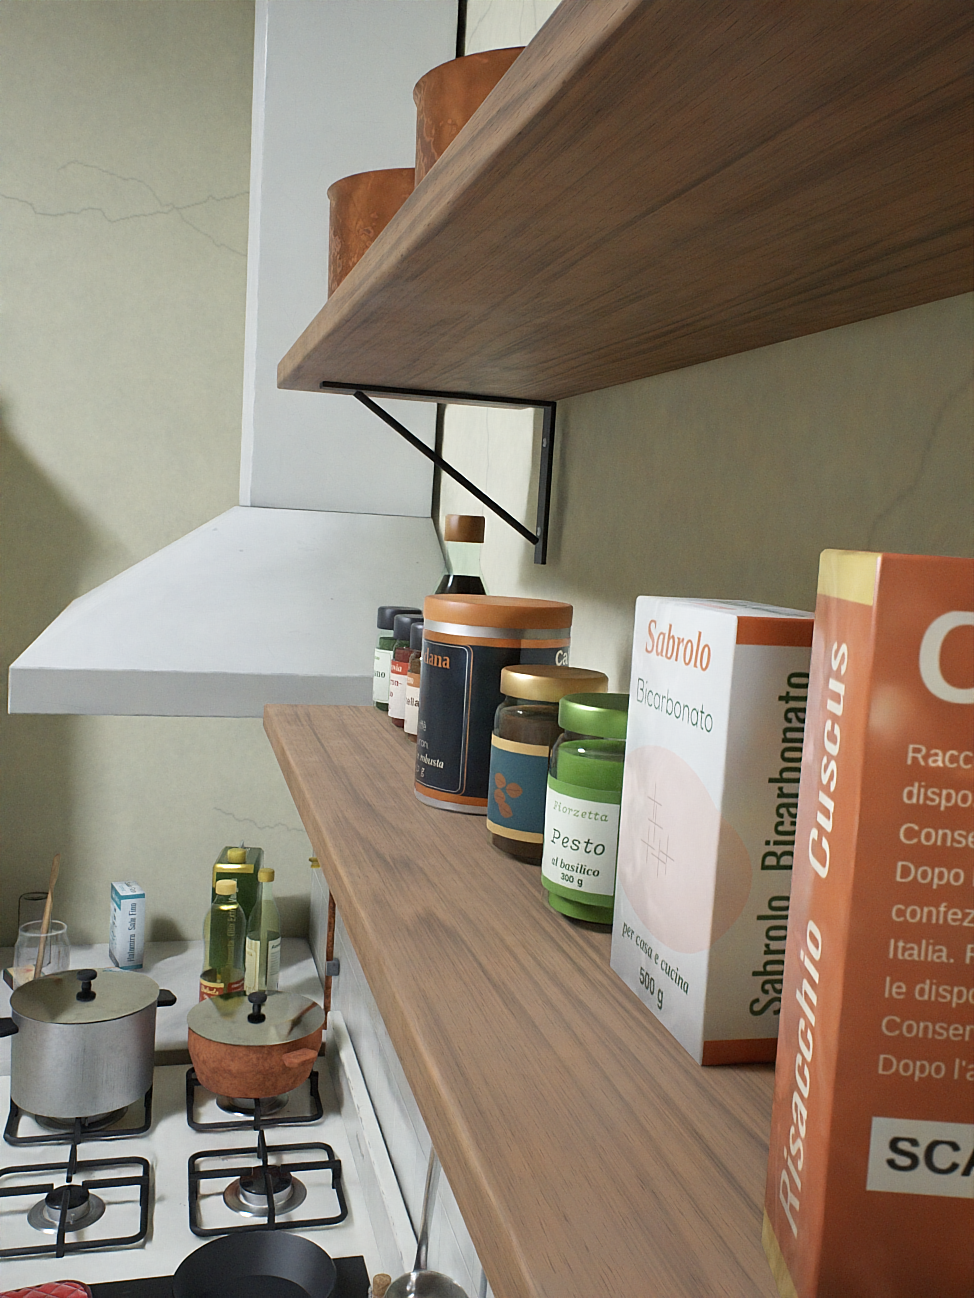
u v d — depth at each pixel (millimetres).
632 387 955
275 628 1352
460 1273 1353
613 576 982
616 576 975
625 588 955
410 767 918
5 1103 2013
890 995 271
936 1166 275
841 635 285
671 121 331
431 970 511
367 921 568
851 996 271
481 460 1413
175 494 2622
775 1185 317
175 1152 1890
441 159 450
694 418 840
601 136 347
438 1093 408
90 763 2645
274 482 1560
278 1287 1555
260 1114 1965
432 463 1608
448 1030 453
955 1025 271
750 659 421
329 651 1336
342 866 653
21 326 2508
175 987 2466
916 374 591
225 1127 1953
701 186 391
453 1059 429
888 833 267
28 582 2570
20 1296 1504
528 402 1092
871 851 267
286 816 2766
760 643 421
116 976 2032
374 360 884
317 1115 1995
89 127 2496
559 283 560
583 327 680
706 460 818
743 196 400
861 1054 272
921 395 587
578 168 379
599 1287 307
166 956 2630
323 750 963
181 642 1302
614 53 287
